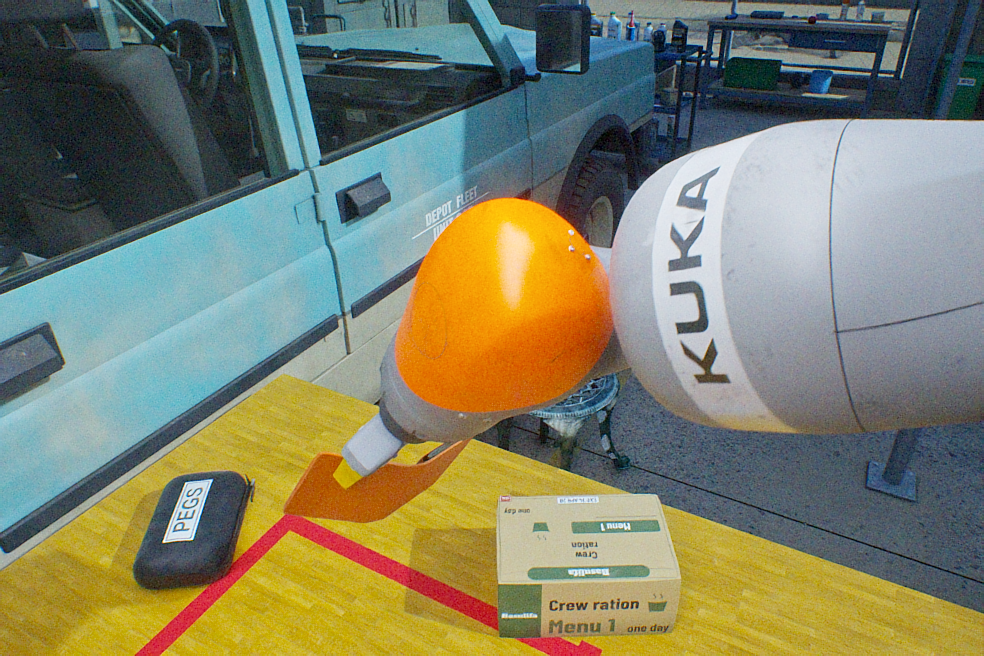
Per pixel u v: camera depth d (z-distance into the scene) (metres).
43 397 1.090
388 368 0.497
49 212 1.891
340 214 1.613
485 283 0.387
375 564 0.988
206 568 0.931
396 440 0.555
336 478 0.652
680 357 0.284
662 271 0.282
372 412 1.299
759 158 0.267
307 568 0.983
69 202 1.847
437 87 2.213
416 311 0.440
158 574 0.921
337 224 1.614
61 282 1.090
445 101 2.300
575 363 0.419
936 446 2.497
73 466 1.148
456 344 0.408
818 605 0.920
